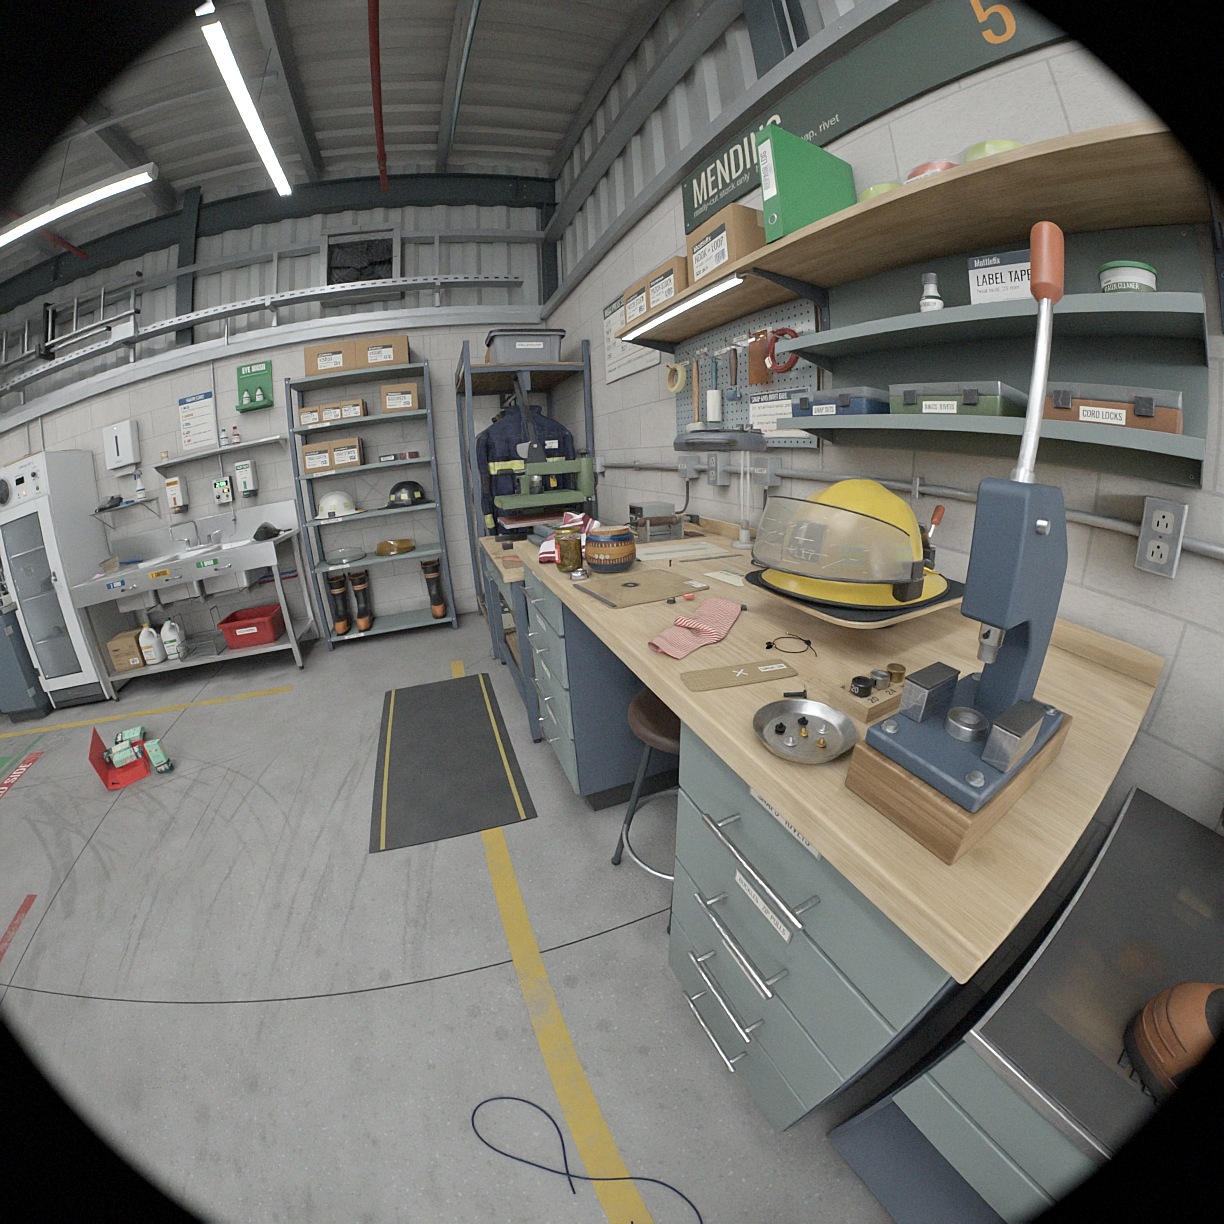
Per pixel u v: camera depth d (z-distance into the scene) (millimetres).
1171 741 404
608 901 1185
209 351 2226
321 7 742
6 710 1594
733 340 1284
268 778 1640
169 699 2241
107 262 1598
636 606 893
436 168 2392
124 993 586
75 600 1831
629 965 982
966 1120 228
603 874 1283
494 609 2602
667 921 1109
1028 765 295
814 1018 403
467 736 2007
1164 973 189
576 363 2442
